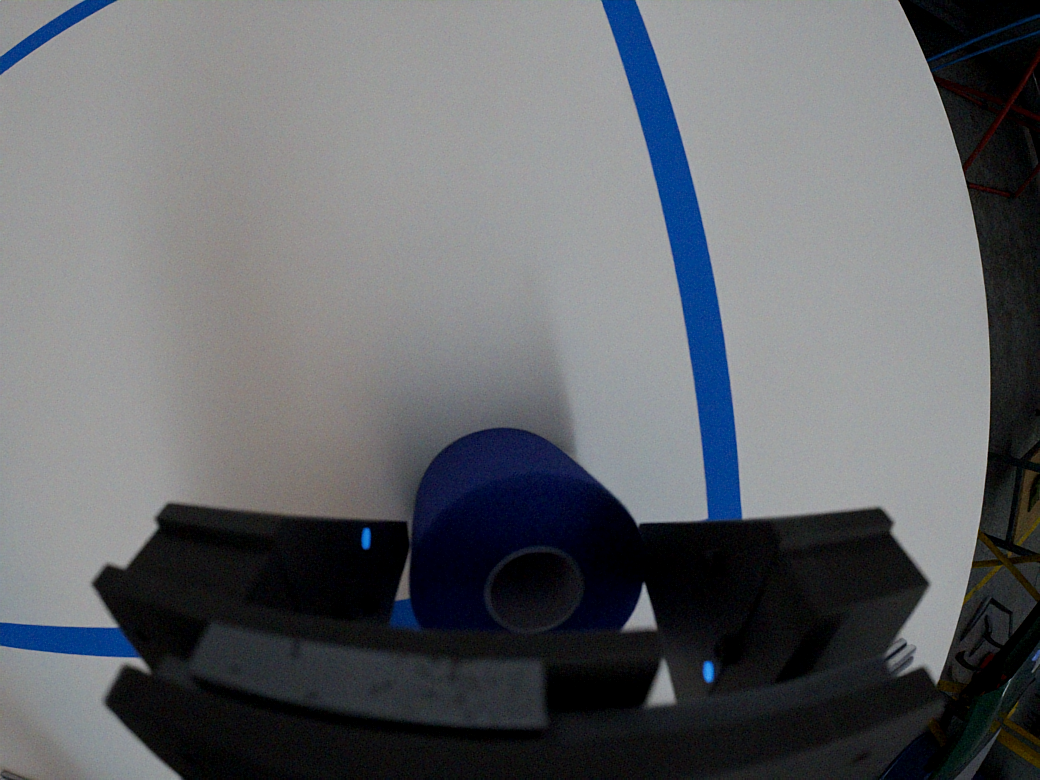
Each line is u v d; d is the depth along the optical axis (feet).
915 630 0.920
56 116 0.463
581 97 0.627
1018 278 4.852
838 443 0.769
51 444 0.529
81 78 0.463
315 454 0.616
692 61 0.650
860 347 0.760
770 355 0.721
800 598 0.187
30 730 0.523
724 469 0.724
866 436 0.784
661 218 0.666
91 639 0.562
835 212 0.724
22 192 0.466
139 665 0.585
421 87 0.588
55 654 0.544
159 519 0.212
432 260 0.618
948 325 0.816
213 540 0.212
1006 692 1.631
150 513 0.576
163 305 0.555
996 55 4.066
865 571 0.190
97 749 0.569
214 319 0.573
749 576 0.241
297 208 0.578
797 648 0.182
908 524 0.846
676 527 0.381
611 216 0.653
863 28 0.712
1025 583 3.007
